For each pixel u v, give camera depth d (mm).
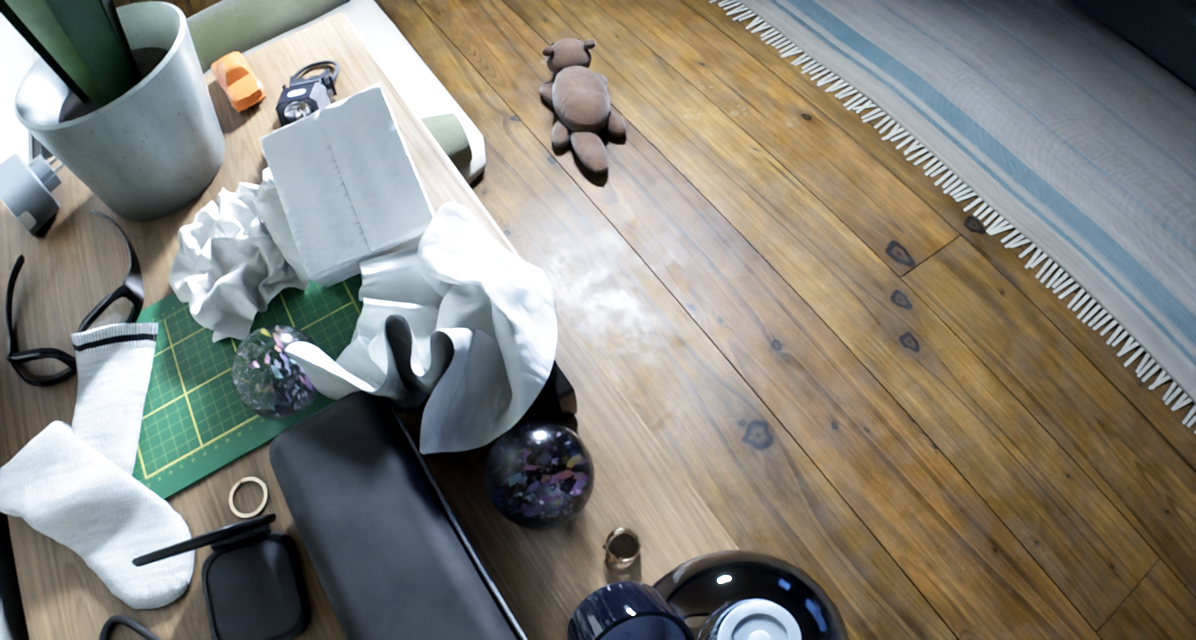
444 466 479
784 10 1680
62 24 461
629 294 1249
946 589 941
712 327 1206
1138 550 938
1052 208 1309
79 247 607
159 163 571
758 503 1035
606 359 1182
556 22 1693
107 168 545
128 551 439
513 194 1388
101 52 506
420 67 1538
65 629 413
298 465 412
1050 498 1000
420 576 374
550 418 495
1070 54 1584
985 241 1279
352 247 517
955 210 1323
